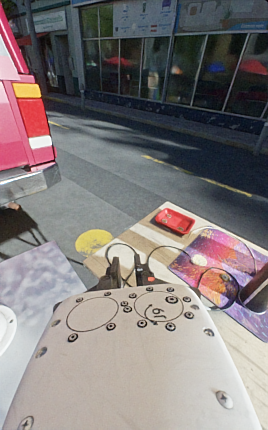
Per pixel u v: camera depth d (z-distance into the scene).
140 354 0.074
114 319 0.096
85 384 0.065
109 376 0.066
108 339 0.083
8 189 1.104
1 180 1.064
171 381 0.063
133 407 0.057
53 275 0.489
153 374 0.066
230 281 0.501
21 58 0.967
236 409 0.057
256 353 0.373
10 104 0.982
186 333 0.084
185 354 0.074
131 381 0.064
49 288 0.459
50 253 0.547
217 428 0.052
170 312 0.099
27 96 1.027
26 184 1.175
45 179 1.262
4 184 1.074
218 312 0.434
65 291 0.456
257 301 0.412
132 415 0.055
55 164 1.311
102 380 0.065
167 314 0.097
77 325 0.095
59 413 0.058
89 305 0.112
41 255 0.538
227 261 0.558
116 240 0.598
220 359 0.073
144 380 0.064
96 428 0.053
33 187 1.221
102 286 0.148
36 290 0.452
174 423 0.052
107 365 0.071
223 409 0.056
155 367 0.068
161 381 0.063
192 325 0.089
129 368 0.069
